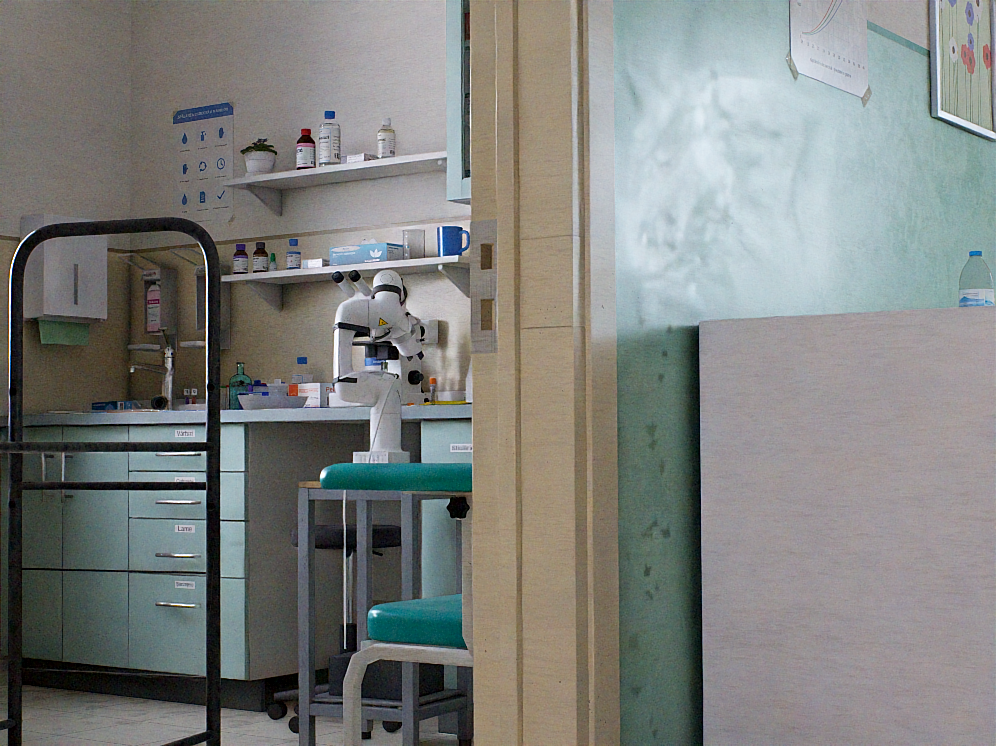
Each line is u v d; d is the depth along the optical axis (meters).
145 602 5.355
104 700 5.414
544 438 2.172
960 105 3.276
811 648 2.279
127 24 6.309
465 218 5.414
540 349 2.180
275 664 5.211
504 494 2.189
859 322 2.254
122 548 5.422
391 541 4.898
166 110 6.202
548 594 2.161
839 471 2.264
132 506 5.401
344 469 2.864
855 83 2.889
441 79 5.487
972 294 2.482
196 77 6.119
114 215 6.232
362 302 4.557
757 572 2.328
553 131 2.179
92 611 5.493
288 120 5.859
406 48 5.573
